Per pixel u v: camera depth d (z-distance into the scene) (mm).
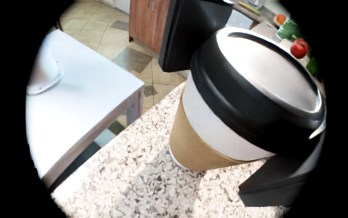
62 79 292
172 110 157
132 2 1312
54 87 274
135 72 1438
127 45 1679
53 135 221
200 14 53
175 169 120
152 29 1390
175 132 87
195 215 103
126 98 314
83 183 94
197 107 53
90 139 273
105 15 2024
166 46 62
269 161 54
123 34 1806
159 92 1369
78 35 1560
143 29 1467
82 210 83
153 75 1486
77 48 363
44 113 237
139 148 122
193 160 82
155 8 1214
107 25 1852
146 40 1534
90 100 283
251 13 795
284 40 515
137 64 1519
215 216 105
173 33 55
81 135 238
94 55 364
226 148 53
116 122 1061
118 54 1534
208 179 123
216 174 127
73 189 89
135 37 1608
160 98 1328
